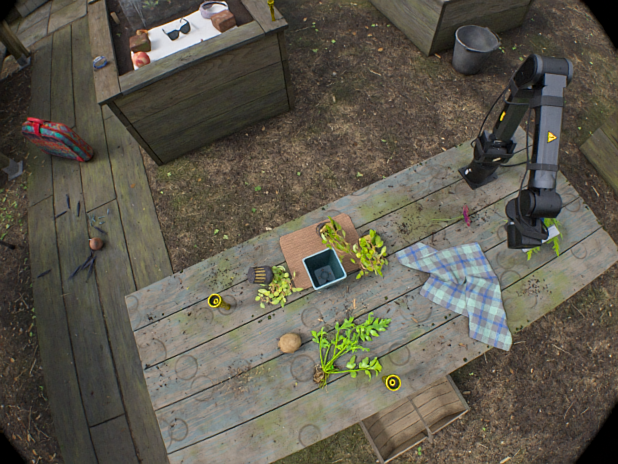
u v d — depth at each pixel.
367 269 0.864
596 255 0.812
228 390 0.774
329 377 0.767
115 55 1.702
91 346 1.615
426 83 2.115
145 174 2.024
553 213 0.589
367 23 2.426
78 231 1.908
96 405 1.490
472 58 1.960
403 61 2.217
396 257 0.869
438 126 1.966
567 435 1.234
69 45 2.760
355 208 0.939
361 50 2.302
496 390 1.365
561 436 1.239
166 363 0.812
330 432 0.717
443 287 0.815
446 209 0.911
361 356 0.779
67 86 2.496
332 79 2.199
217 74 1.656
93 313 1.688
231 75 1.699
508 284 0.811
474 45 2.092
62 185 2.068
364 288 0.844
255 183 1.916
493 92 2.040
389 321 0.802
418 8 2.048
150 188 1.984
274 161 1.968
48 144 1.975
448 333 0.780
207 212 1.868
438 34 2.059
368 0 2.543
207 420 0.749
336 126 2.031
